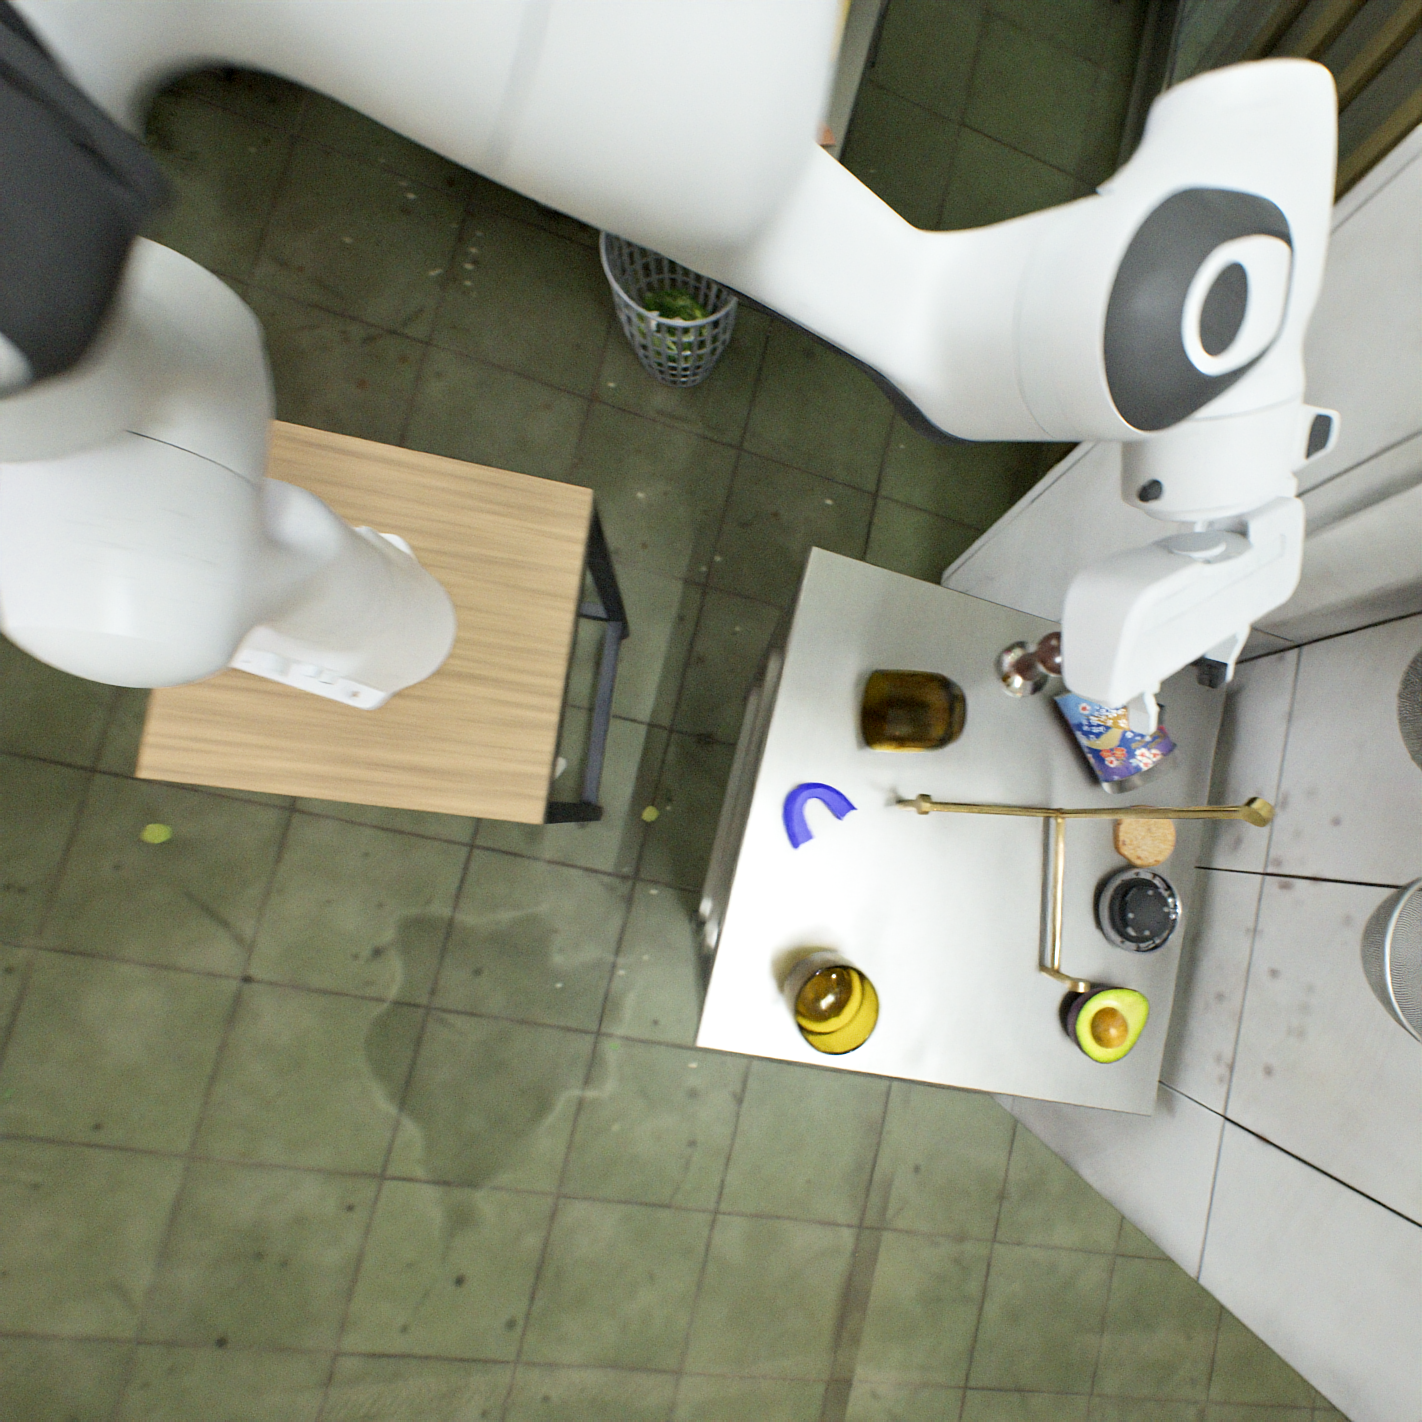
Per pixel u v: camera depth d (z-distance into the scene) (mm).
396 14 138
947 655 720
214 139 1243
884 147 1531
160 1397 1151
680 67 156
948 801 714
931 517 1519
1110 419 306
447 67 148
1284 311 305
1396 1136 544
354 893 1244
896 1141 1444
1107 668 404
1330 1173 586
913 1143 1452
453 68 148
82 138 143
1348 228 584
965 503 1539
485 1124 1275
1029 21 1625
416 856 1268
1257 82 284
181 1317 1161
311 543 510
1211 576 411
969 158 1576
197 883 1192
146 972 1170
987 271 317
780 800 675
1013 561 1137
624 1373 1310
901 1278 1435
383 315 1294
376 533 670
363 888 1247
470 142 166
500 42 144
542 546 776
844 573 699
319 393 1264
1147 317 274
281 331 1254
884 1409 1416
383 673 693
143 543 373
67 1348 1126
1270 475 370
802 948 674
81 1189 1139
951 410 366
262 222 1255
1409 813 593
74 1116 1141
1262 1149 651
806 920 676
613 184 178
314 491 728
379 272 1295
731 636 1412
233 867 1205
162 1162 1164
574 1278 1297
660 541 1388
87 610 364
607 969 1333
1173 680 779
